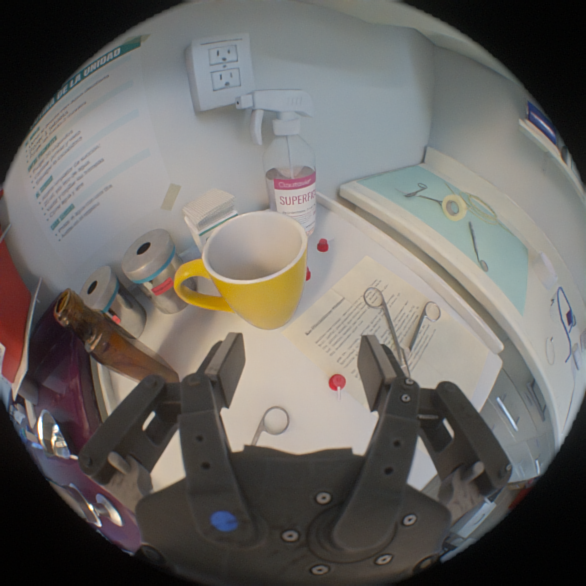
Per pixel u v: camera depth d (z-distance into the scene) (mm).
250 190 323
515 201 324
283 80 198
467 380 179
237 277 234
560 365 108
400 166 514
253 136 194
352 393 194
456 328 221
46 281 149
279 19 85
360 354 109
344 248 311
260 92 146
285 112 181
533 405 169
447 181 469
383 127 368
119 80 66
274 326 221
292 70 187
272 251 231
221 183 283
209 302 210
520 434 191
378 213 372
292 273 158
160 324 251
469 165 419
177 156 211
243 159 275
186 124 185
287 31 114
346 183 418
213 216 217
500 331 274
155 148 182
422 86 293
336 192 447
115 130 123
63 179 104
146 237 215
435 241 303
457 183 472
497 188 356
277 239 216
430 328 226
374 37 140
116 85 70
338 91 251
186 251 301
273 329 236
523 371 217
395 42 149
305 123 280
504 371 276
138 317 234
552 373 115
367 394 90
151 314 261
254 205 349
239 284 146
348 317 244
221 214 222
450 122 369
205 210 211
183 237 304
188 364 219
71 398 128
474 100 220
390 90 283
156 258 192
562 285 203
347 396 193
